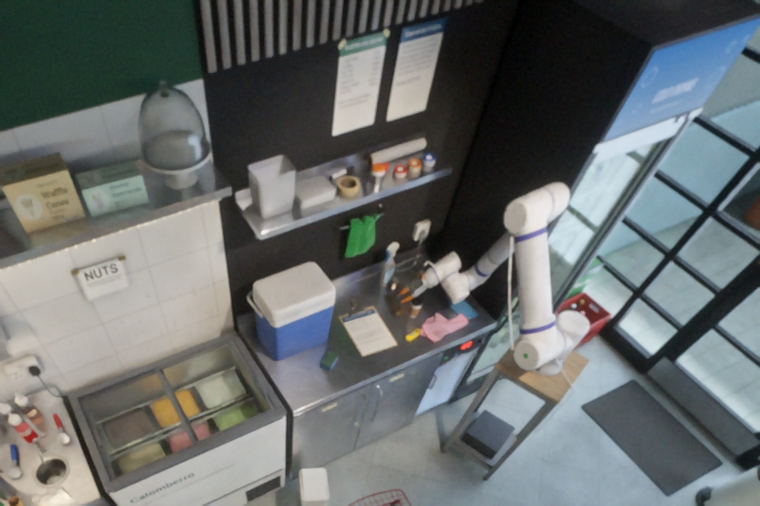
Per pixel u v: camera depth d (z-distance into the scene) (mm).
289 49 1607
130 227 1586
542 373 2378
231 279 2302
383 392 2599
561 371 2408
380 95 1895
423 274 2480
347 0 1563
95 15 1311
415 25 1731
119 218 1554
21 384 2219
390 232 2557
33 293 1883
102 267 1917
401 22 1707
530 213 1876
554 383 2374
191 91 1571
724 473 3178
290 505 3075
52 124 1466
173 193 1612
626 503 3081
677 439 3289
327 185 2005
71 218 1541
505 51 1999
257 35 1513
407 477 3165
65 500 2094
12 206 1439
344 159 2038
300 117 1815
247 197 1968
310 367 2428
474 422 3058
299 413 2342
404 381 2612
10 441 2233
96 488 2125
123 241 1884
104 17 1323
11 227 1534
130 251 1933
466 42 1885
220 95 1622
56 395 2351
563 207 1944
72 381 2352
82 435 2448
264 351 2475
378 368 2425
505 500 3090
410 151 2083
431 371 2672
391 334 2527
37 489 2122
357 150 2050
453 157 2338
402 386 2652
